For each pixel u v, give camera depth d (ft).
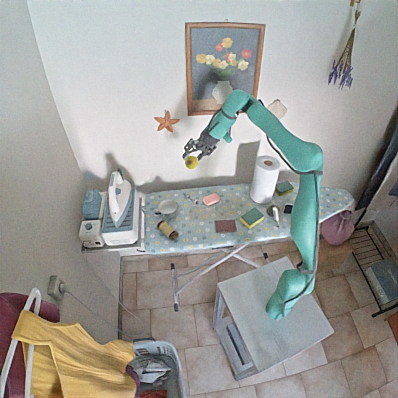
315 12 2.844
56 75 3.032
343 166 5.209
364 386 4.035
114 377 1.906
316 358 4.706
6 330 1.067
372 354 4.551
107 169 4.399
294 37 3.117
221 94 3.658
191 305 5.808
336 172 5.319
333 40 3.161
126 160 4.325
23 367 1.106
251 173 4.981
